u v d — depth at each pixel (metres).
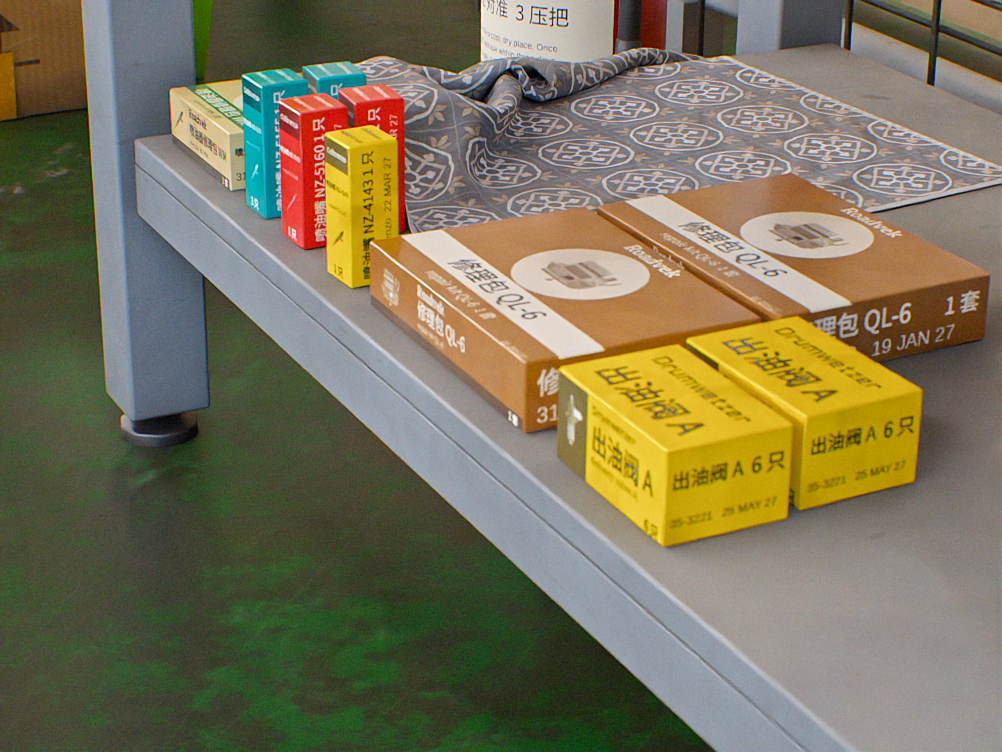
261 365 1.496
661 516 0.850
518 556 0.931
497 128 1.268
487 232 1.069
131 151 1.301
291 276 1.109
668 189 1.220
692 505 0.852
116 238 1.325
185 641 1.173
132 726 1.100
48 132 1.941
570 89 1.368
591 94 1.377
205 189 1.218
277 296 1.131
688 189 1.221
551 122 1.326
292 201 1.135
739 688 0.789
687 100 1.368
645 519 0.862
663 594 0.826
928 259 1.041
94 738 1.090
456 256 1.040
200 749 1.083
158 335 1.351
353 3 2.338
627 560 0.847
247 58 2.151
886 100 1.376
